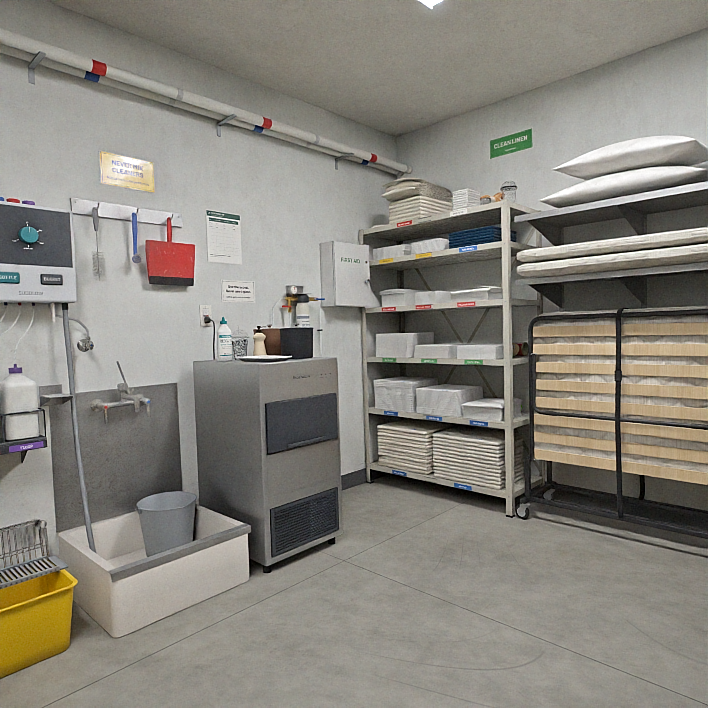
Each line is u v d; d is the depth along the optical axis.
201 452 2.725
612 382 2.678
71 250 2.259
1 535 2.187
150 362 2.646
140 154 2.598
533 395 2.915
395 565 2.471
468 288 3.687
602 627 1.919
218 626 2.001
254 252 3.101
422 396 3.459
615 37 2.723
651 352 2.539
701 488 2.785
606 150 2.555
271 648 1.852
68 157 2.359
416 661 1.755
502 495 3.070
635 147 2.450
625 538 2.699
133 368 2.584
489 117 3.506
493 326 3.570
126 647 1.884
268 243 3.175
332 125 3.555
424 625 1.966
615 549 2.572
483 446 3.164
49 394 2.307
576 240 3.160
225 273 2.958
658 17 2.555
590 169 2.640
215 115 2.830
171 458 2.731
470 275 3.670
